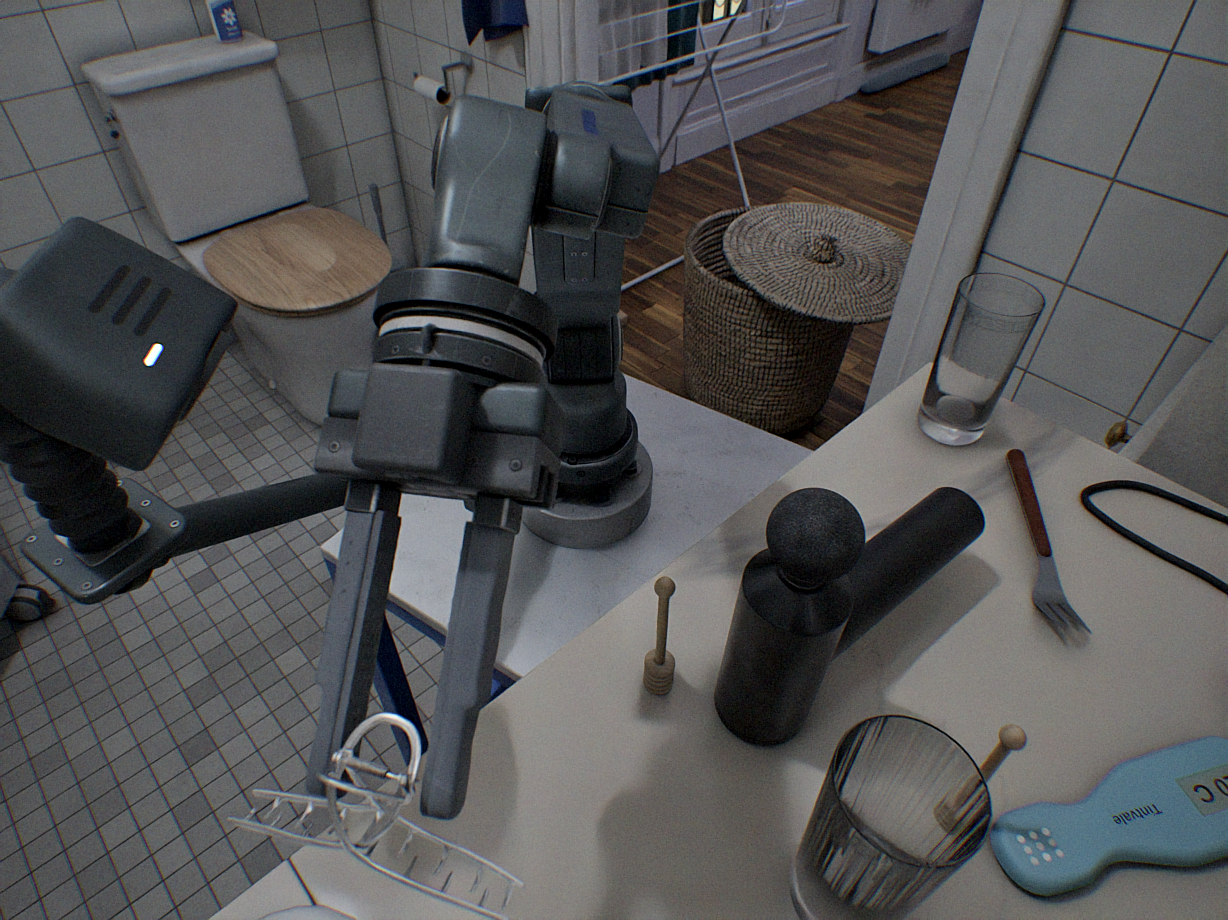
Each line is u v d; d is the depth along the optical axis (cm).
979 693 50.7
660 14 219.5
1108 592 56.7
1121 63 90.5
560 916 41.2
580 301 61.1
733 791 46.1
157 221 187.7
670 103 300.6
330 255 173.7
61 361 26.0
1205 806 43.7
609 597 74.1
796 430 199.3
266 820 128.0
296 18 194.9
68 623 156.4
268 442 196.4
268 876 42.6
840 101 377.2
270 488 46.7
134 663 149.7
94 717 141.3
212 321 31.1
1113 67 91.3
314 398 192.9
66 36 165.1
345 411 27.5
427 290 26.4
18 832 126.2
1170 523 61.6
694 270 172.9
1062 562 58.7
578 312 62.5
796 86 352.0
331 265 170.4
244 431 199.5
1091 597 56.3
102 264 29.0
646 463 81.1
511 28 166.1
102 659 150.3
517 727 49.1
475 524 26.8
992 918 41.0
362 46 209.9
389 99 222.2
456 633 26.2
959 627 54.5
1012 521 61.8
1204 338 97.7
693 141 321.3
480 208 28.7
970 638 53.8
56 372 26.0
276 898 41.8
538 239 54.1
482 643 26.1
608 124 35.2
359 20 205.8
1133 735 48.5
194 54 170.5
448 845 26.5
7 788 131.6
